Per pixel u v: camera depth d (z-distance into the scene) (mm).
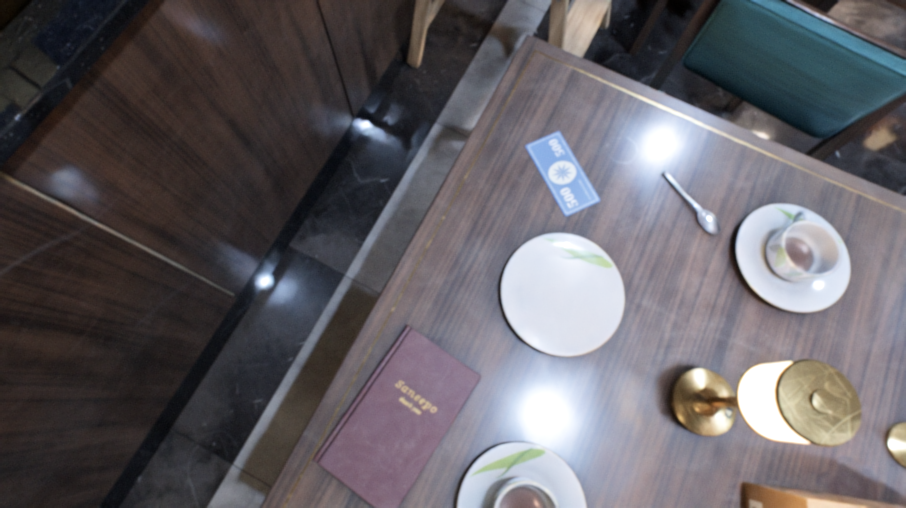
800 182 850
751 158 861
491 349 754
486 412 727
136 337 1078
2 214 692
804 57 946
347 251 1573
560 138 861
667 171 850
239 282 1388
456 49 1806
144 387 1193
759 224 810
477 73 1779
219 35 904
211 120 985
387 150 1680
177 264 1117
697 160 857
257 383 1448
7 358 807
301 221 1578
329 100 1392
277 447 1399
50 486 1051
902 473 719
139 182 886
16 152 671
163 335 1167
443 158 1676
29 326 816
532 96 886
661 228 819
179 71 857
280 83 1142
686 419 719
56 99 654
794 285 786
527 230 812
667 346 762
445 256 795
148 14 755
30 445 944
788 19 907
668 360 756
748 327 774
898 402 747
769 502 652
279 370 1461
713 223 820
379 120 1713
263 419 1420
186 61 861
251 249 1367
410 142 1691
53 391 930
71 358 932
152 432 1320
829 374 518
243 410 1426
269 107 1145
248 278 1427
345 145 1625
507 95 886
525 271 781
